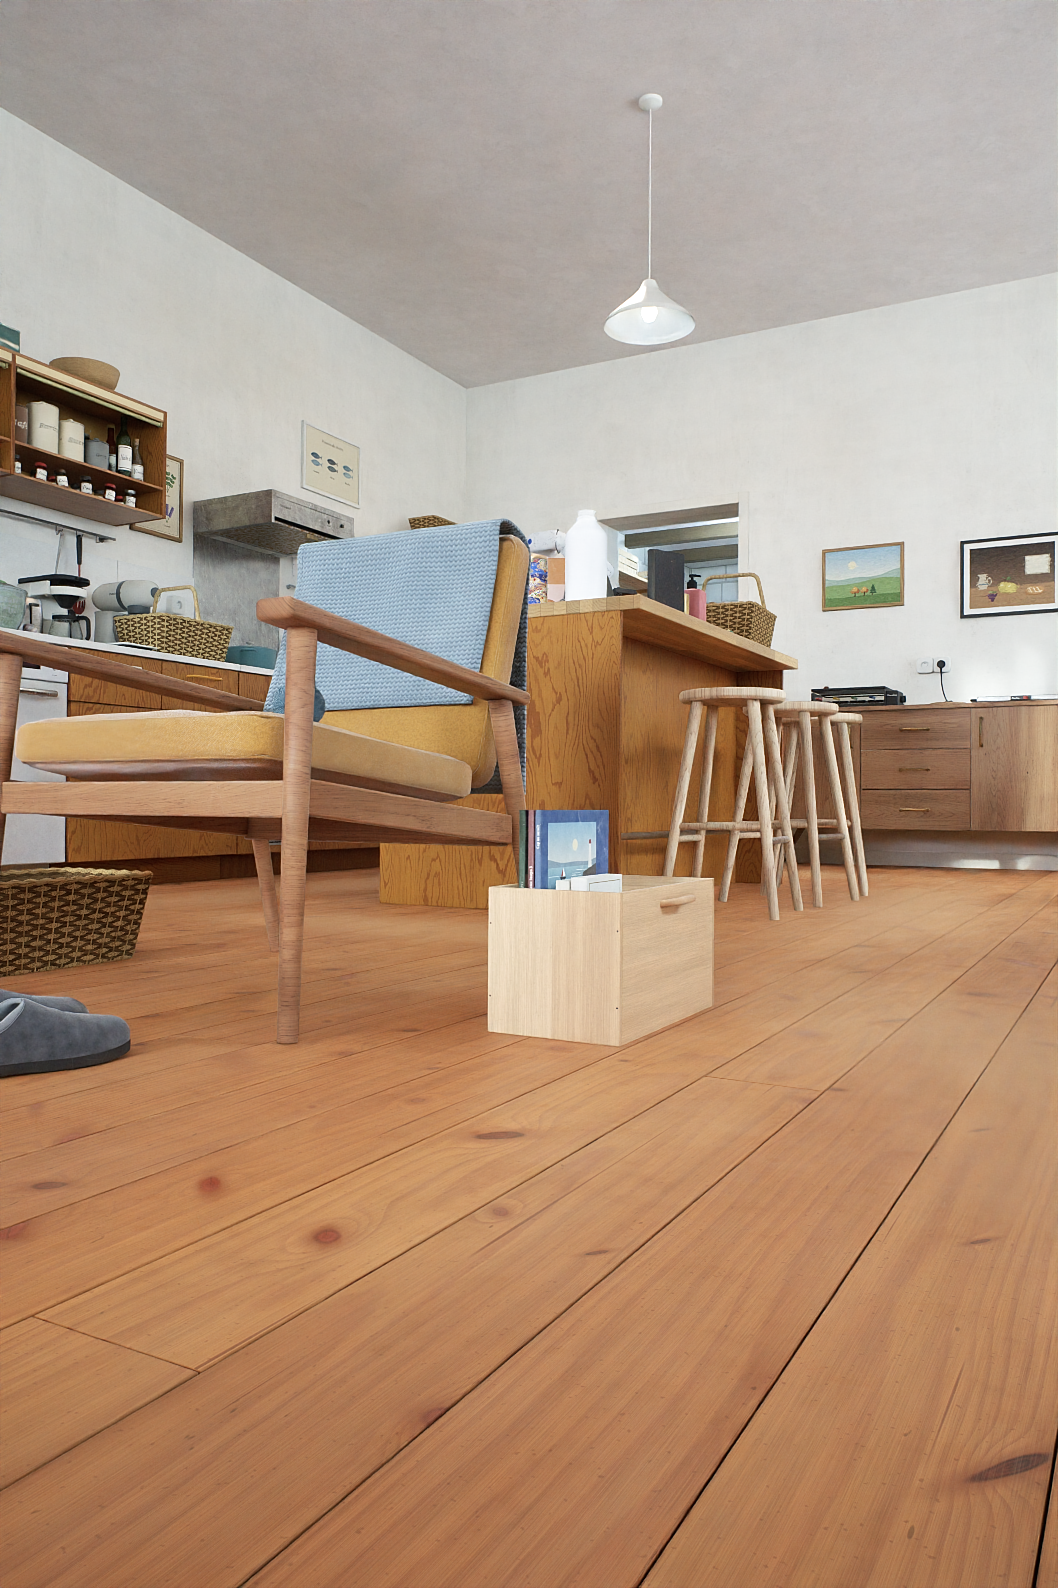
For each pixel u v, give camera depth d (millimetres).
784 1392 617
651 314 4379
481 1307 719
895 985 2023
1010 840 5868
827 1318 706
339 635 1579
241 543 5574
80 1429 576
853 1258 801
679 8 3901
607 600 3235
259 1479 535
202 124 4589
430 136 4660
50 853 3851
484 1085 1284
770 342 6515
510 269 5815
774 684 4615
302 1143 1061
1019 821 5448
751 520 6554
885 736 5753
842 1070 1370
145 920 3035
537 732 3339
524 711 2224
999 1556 483
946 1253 811
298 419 6035
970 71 4224
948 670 5990
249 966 2202
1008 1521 507
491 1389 619
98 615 4711
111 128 4621
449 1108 1186
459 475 7422
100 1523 501
